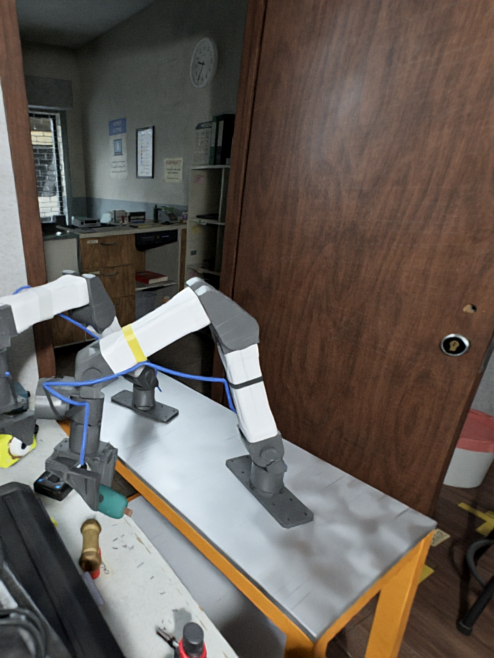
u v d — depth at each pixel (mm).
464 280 1069
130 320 3604
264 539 759
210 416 1134
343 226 1287
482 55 982
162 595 681
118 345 683
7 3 1041
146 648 611
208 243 3702
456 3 1006
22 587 423
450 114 1036
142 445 1016
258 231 1561
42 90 5040
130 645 615
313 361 1476
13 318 749
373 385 1313
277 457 792
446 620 1442
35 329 1348
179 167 4109
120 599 676
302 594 667
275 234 1499
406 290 1178
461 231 1055
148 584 698
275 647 1020
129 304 3541
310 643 625
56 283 836
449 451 1193
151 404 1156
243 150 1592
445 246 1086
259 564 713
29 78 4937
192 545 1274
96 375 688
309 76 1295
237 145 1627
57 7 4090
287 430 1651
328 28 1230
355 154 1221
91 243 3176
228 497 853
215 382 2045
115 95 4809
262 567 708
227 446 1009
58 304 827
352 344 1340
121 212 3943
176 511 831
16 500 533
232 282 1791
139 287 3583
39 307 793
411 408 1236
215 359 2007
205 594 1134
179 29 3768
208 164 3423
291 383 1581
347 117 1223
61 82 5113
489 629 1428
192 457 971
